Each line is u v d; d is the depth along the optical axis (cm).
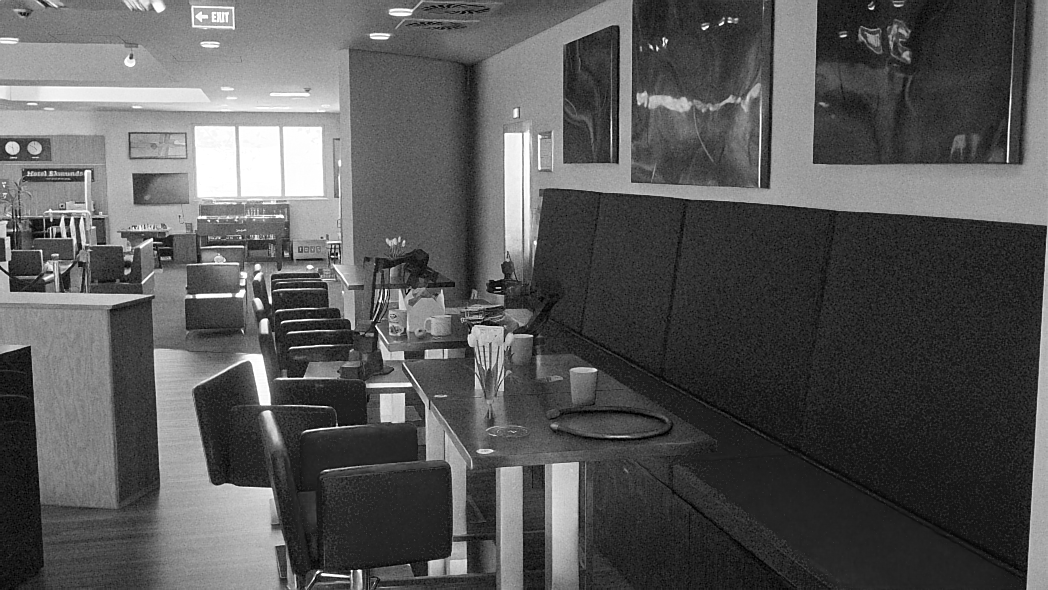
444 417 297.3
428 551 266.8
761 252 424.8
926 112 327.4
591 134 663.0
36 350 539.7
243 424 325.7
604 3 646.4
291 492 254.3
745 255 438.2
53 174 1865.1
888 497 326.7
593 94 656.4
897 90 342.0
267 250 1944.7
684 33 512.4
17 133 1848.1
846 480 350.4
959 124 312.1
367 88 917.8
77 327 534.2
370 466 261.6
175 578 451.0
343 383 365.1
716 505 334.8
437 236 1005.7
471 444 268.4
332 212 1993.2
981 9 300.9
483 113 1012.2
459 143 1038.3
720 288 458.0
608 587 439.7
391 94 940.7
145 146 1899.3
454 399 320.1
